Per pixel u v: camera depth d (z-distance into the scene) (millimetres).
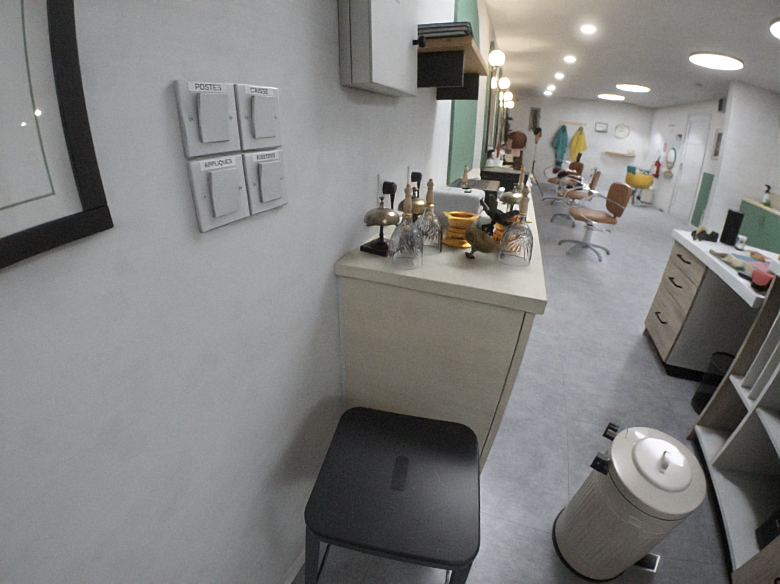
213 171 364
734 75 2115
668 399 1312
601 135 6863
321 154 583
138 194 302
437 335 669
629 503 590
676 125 4863
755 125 2287
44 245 219
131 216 301
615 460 671
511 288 566
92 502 294
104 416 305
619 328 1916
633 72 3419
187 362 402
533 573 780
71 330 265
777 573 321
